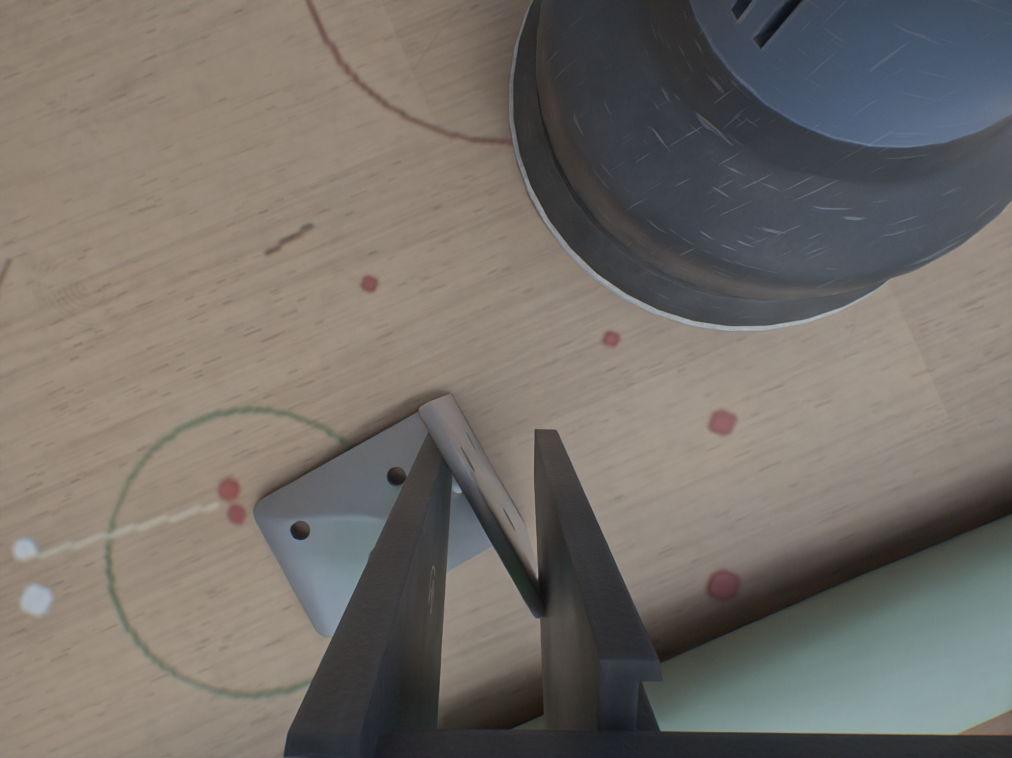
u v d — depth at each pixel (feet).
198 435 0.495
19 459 0.493
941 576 0.427
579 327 0.501
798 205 0.355
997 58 0.236
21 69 0.503
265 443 0.495
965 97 0.265
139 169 0.501
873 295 0.505
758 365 0.502
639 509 0.497
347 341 0.499
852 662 0.402
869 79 0.267
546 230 0.504
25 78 0.503
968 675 0.389
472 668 0.491
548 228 0.503
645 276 0.469
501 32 0.509
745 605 0.496
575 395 0.500
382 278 0.501
